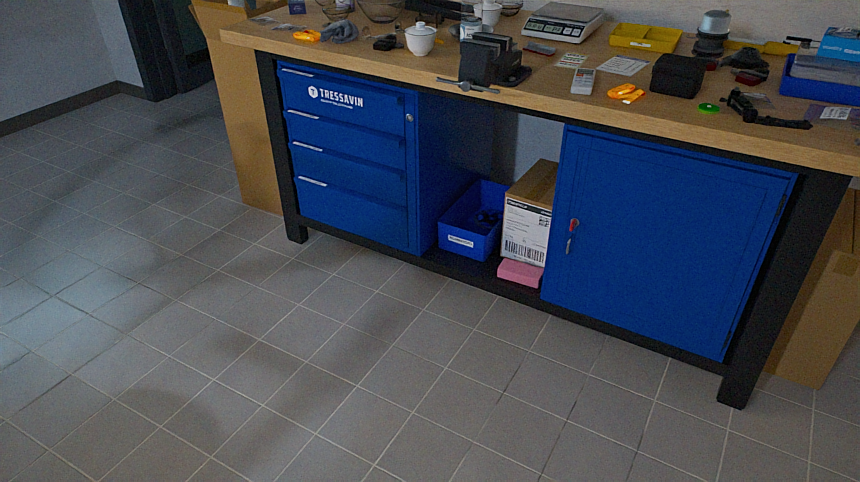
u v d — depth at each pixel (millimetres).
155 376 1965
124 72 3798
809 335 1831
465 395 1893
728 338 1724
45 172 3063
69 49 3570
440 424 1805
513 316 2186
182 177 3020
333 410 1849
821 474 1674
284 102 2159
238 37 2047
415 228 2143
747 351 1724
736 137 1401
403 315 2193
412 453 1725
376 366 1993
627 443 1751
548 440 1759
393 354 2036
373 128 2000
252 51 2298
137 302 2258
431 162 2065
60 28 3495
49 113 3568
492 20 2021
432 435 1774
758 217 1508
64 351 2059
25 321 2180
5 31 3262
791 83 1544
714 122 1446
